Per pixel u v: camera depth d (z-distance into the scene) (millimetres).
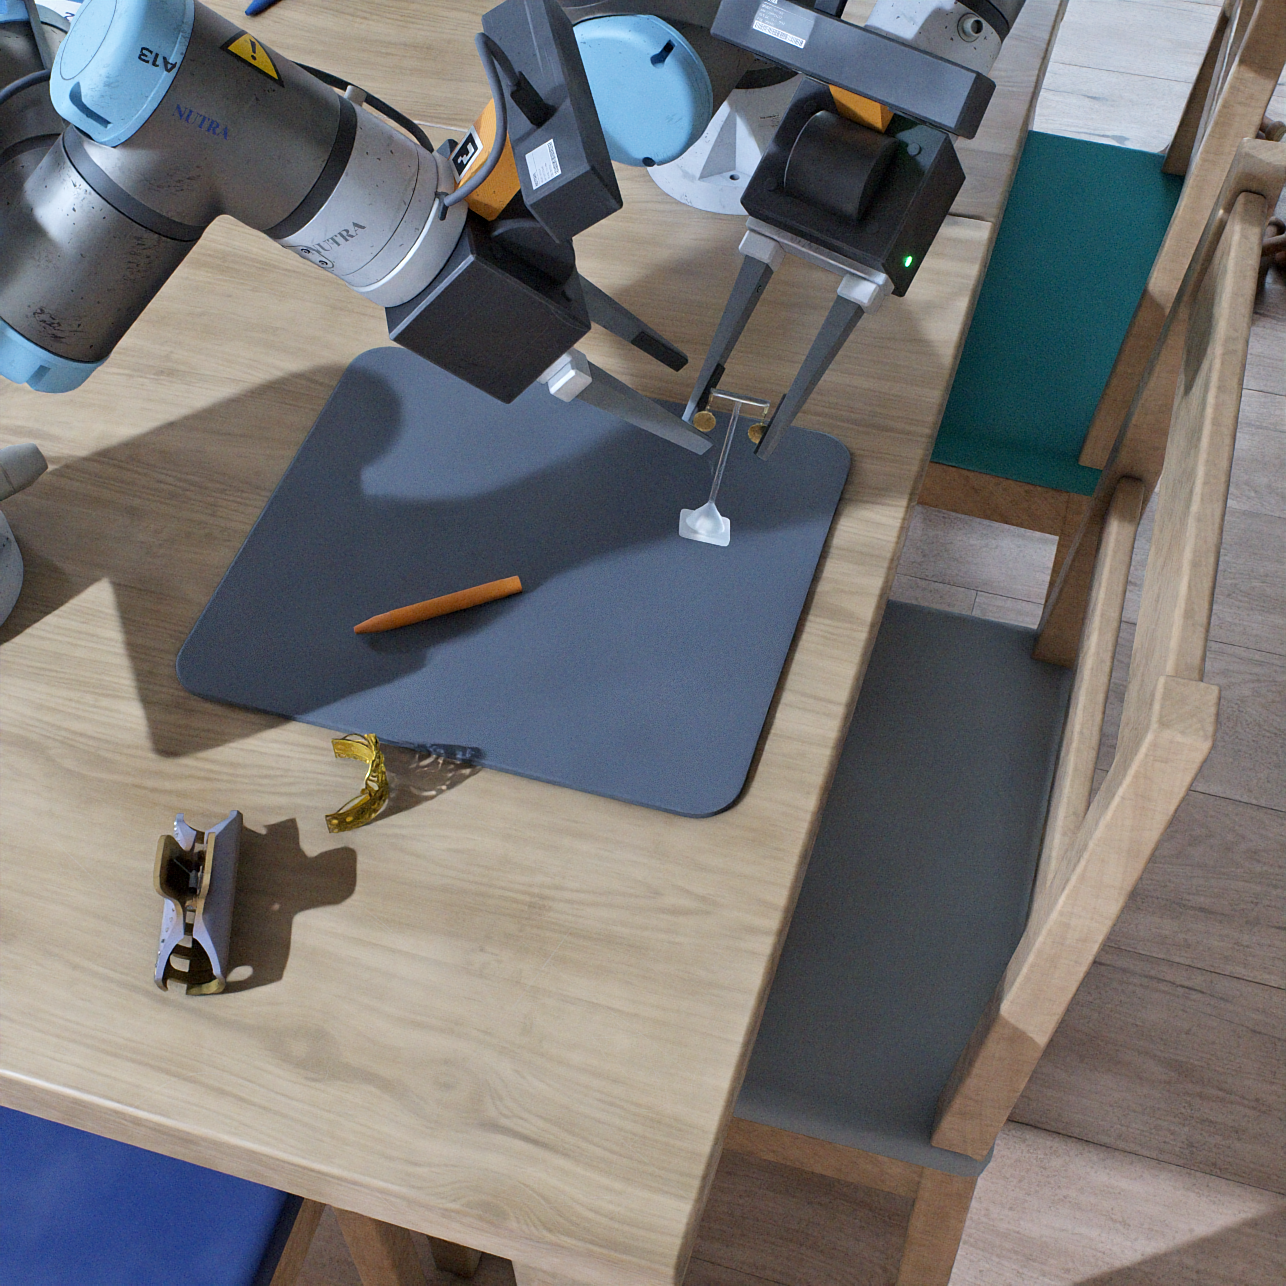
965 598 1956
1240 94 1149
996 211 1182
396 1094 814
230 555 1015
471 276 744
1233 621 1928
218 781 921
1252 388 2141
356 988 847
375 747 879
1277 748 1826
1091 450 1410
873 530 1014
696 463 1044
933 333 1112
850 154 846
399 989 847
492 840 895
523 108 705
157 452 1066
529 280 760
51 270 706
